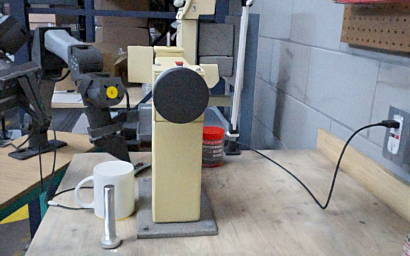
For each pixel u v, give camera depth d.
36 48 1.062
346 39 1.043
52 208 0.807
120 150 0.942
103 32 3.551
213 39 1.444
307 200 0.884
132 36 3.594
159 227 0.728
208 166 1.053
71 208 0.804
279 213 0.821
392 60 0.893
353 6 1.007
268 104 1.788
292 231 0.753
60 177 1.191
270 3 1.751
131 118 0.910
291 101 1.506
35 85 0.789
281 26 1.613
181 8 1.478
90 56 0.895
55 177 1.165
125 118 0.923
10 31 0.800
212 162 1.050
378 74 0.948
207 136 1.030
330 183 0.980
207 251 0.680
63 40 0.976
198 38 1.442
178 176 0.718
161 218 0.736
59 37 0.996
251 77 1.438
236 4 2.394
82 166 1.031
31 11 1.888
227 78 1.579
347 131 1.092
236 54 1.423
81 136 1.478
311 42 1.322
